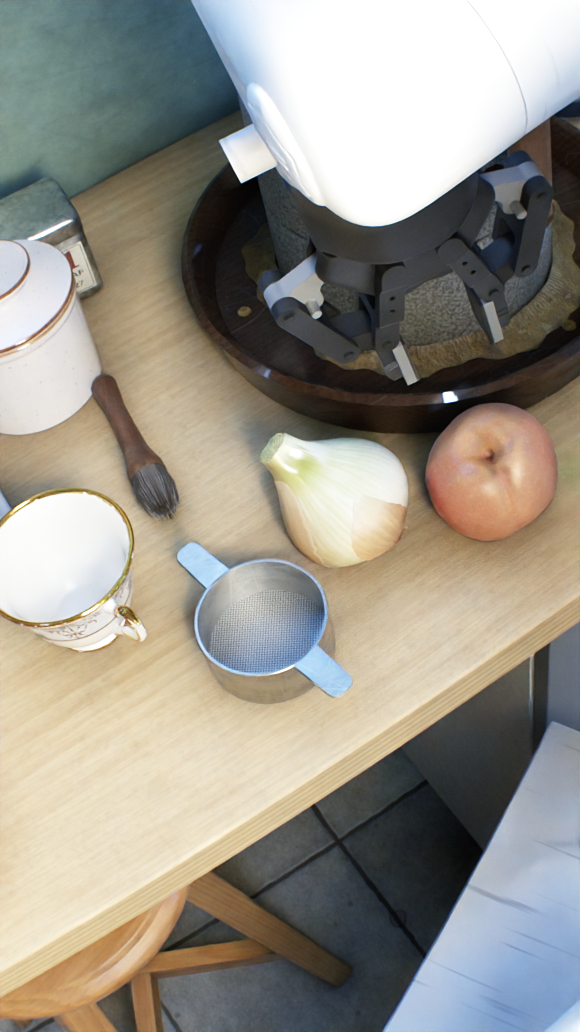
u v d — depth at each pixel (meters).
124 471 0.845
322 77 0.314
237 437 0.846
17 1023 1.450
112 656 0.765
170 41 0.972
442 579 0.758
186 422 0.861
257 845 1.572
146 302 0.934
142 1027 1.290
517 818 0.801
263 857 1.562
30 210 0.898
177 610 0.777
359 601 0.759
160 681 0.750
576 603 0.742
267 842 1.573
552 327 0.831
